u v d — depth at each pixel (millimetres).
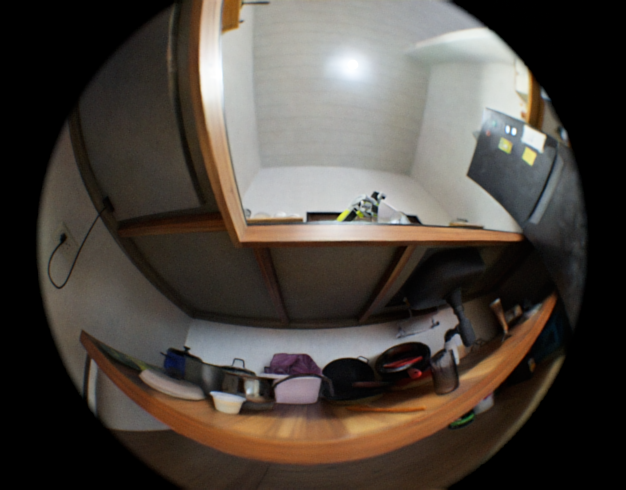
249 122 1737
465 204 1426
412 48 860
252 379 329
